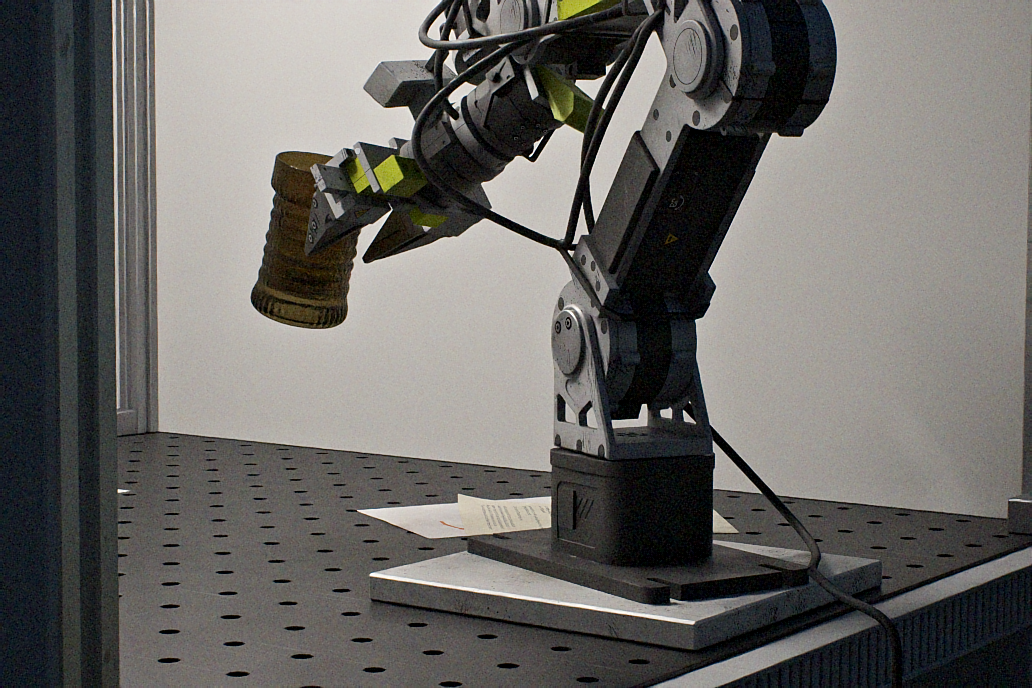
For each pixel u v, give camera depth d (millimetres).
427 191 1431
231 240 2072
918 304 1621
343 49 1967
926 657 1272
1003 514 1588
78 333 731
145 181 2126
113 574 742
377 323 1961
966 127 1588
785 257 1690
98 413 732
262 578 1331
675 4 1139
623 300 1248
